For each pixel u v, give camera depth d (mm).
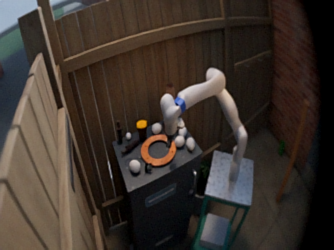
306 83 730
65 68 1275
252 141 2045
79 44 1269
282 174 1276
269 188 1351
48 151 432
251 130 1978
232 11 1268
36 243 227
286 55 1136
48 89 606
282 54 1240
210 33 1346
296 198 825
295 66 949
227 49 1379
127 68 1383
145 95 1487
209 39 1376
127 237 1937
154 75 1433
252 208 1387
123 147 1436
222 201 983
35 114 394
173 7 1238
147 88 1467
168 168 1159
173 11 1250
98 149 1609
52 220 326
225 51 1396
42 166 358
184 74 1466
